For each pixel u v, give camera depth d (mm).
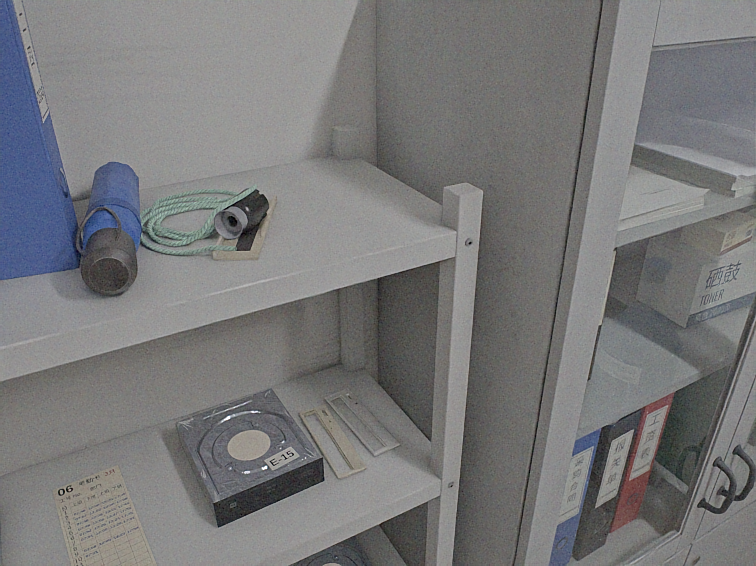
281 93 802
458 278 666
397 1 753
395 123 830
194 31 717
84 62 675
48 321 492
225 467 783
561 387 678
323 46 802
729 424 969
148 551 717
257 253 589
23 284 545
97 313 502
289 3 757
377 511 775
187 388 924
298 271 564
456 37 671
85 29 661
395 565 1083
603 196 575
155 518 760
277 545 726
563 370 665
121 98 709
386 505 779
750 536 1309
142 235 634
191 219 669
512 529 820
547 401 692
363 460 845
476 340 785
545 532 810
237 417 865
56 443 855
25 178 519
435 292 847
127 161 743
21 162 512
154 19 691
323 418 912
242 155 812
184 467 834
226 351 930
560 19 537
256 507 766
